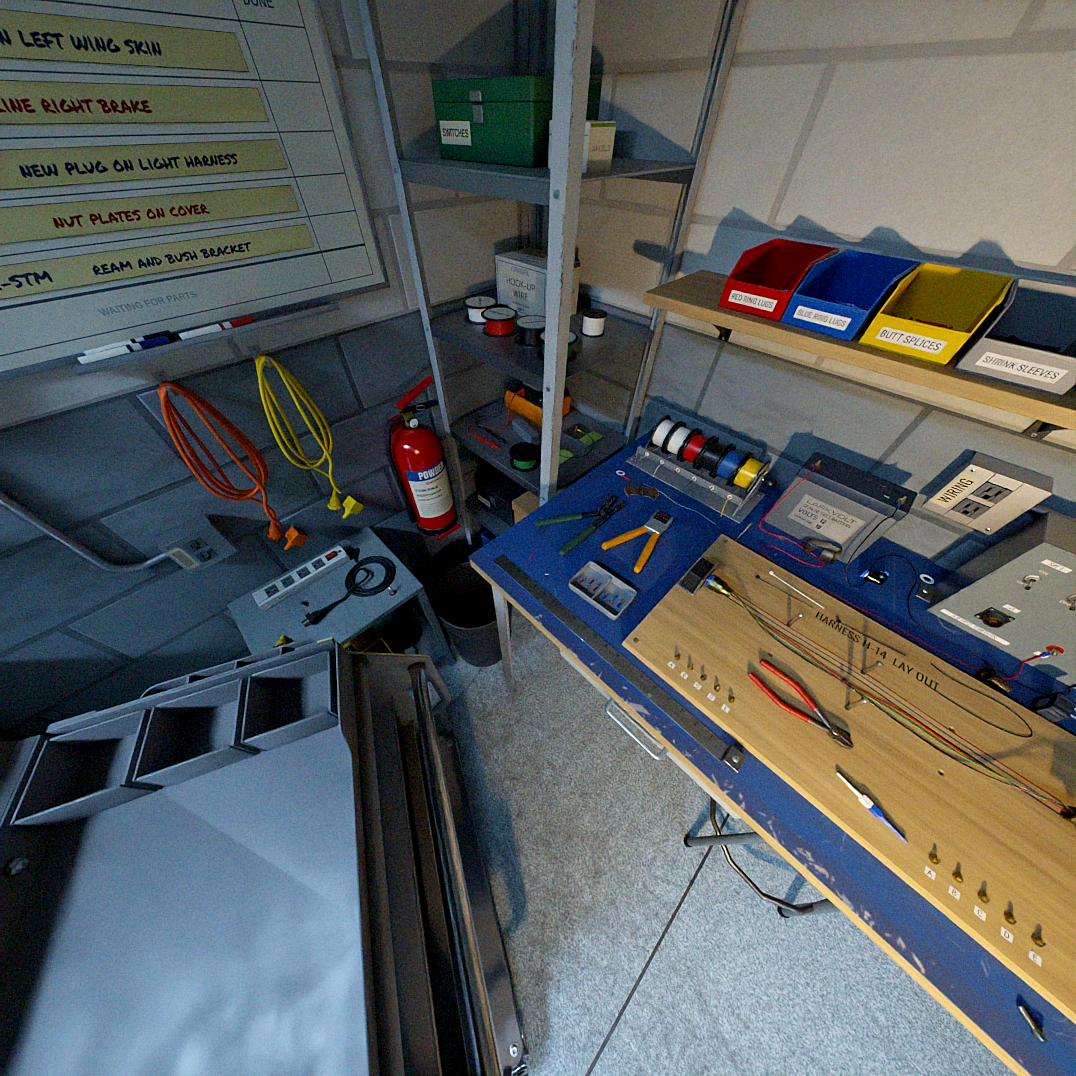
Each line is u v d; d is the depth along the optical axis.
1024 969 0.395
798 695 0.579
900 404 0.685
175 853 0.429
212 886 0.411
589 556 0.781
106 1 0.463
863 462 0.775
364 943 0.372
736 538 0.808
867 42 0.511
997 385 0.459
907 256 0.587
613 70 0.724
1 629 0.735
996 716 0.560
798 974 0.997
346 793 0.467
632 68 0.703
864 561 0.774
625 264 0.906
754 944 1.033
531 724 1.401
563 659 1.567
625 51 0.695
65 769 0.464
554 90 0.463
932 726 0.550
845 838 0.479
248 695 0.491
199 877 0.415
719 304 0.640
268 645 0.960
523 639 1.626
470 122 0.657
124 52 0.489
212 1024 0.349
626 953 1.021
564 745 1.355
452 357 1.109
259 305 0.726
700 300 0.662
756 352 0.808
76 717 0.472
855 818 0.478
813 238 0.652
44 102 0.470
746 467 0.828
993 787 0.501
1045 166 0.469
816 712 0.558
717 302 0.656
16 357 0.563
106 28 0.472
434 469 1.083
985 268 0.542
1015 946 0.405
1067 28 0.418
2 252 0.508
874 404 0.712
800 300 0.562
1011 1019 0.384
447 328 0.931
